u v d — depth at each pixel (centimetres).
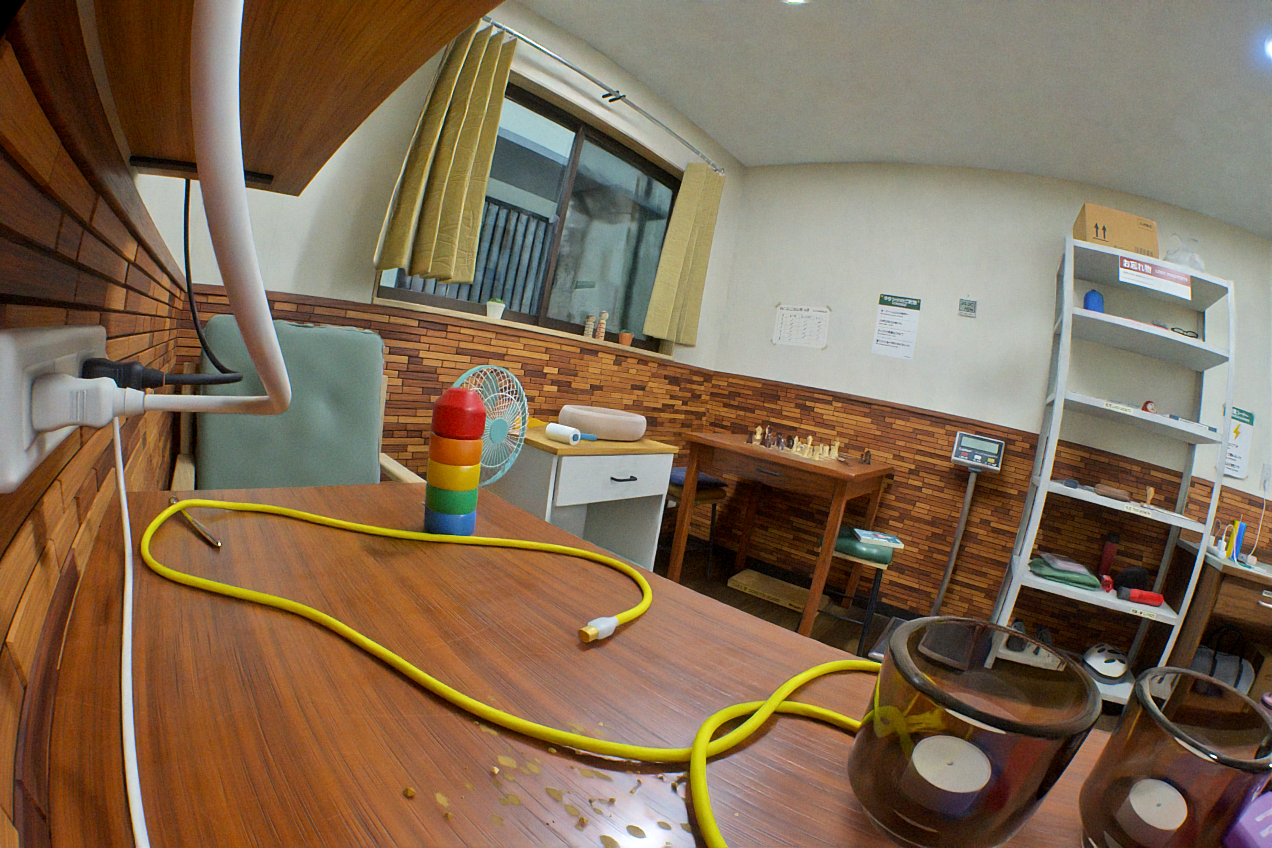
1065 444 166.0
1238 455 105.9
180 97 11.7
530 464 150.6
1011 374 182.5
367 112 19.1
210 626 16.2
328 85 15.5
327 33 11.3
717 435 211.6
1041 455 172.9
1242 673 73.4
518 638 25.3
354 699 16.4
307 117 18.3
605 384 212.4
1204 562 98.8
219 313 88.6
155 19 5.2
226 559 22.6
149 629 13.2
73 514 13.3
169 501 24.6
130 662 10.4
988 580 187.0
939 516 203.0
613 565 38.2
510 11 125.4
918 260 206.8
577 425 169.6
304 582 23.9
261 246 93.8
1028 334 176.4
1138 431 143.7
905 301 212.0
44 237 6.2
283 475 93.4
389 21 11.6
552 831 12.8
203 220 77.3
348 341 105.8
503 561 35.3
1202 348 98.6
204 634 15.4
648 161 211.6
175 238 48.7
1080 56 79.9
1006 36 91.0
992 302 186.1
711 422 277.9
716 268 259.6
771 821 14.6
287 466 94.1
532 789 14.7
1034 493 174.6
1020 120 131.8
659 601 33.7
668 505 267.5
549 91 152.0
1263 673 69.1
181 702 10.9
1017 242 175.6
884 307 218.6
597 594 33.1
